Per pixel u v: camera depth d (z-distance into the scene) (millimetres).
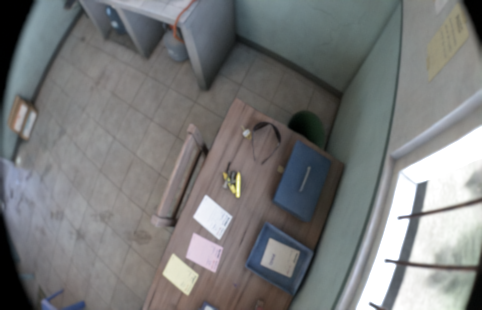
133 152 1882
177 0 1234
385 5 982
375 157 749
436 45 450
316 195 968
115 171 1847
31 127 1919
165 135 1913
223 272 983
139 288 1642
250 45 2063
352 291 558
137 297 1623
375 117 885
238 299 957
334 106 1971
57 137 1920
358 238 641
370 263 550
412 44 645
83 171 1843
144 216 1771
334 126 1790
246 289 967
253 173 1076
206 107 1963
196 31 1369
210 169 1079
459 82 319
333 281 674
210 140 1903
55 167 1848
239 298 958
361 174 834
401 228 548
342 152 1253
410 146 536
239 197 1053
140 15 1666
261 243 1007
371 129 891
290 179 982
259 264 988
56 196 1783
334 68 1709
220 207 1042
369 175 749
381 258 533
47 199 1772
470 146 304
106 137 1913
